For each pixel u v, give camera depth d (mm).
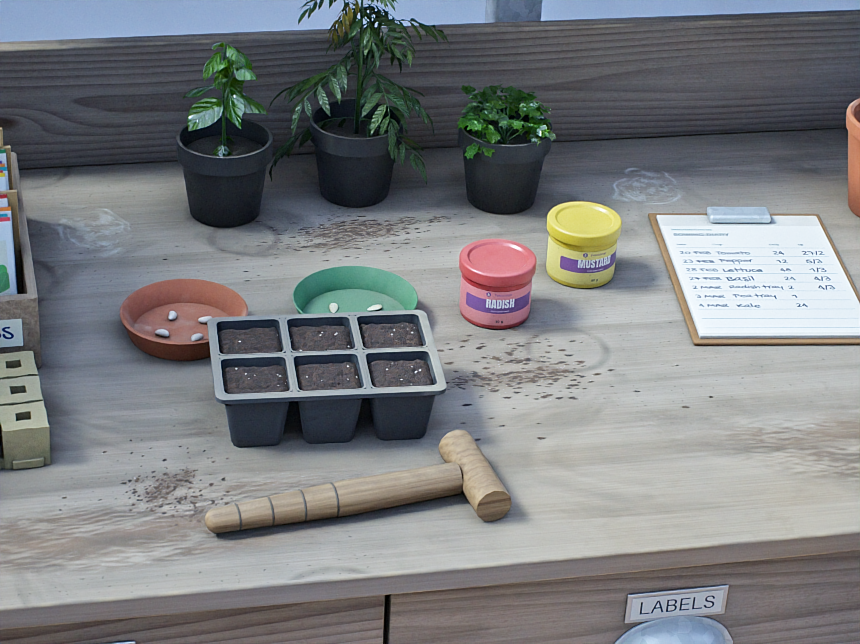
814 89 2168
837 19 2130
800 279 1900
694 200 2043
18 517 1550
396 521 1567
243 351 1669
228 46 1883
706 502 1607
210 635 1534
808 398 1742
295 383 1623
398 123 1994
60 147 2028
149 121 2033
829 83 2168
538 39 2073
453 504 1590
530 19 2154
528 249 1824
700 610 1617
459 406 1707
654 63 2113
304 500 1546
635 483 1624
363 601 1547
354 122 1984
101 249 1905
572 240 1855
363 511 1567
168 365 1740
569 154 2118
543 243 1953
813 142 2169
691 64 2123
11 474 1596
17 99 1993
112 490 1585
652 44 2102
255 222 1962
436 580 1525
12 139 2014
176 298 1820
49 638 1506
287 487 1599
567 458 1650
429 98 2082
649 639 1609
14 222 1754
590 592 1588
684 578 1600
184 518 1557
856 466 1658
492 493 1559
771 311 1848
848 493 1626
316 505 1548
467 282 1805
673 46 2108
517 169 1966
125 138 2038
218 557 1520
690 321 1834
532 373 1753
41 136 2018
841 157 2141
